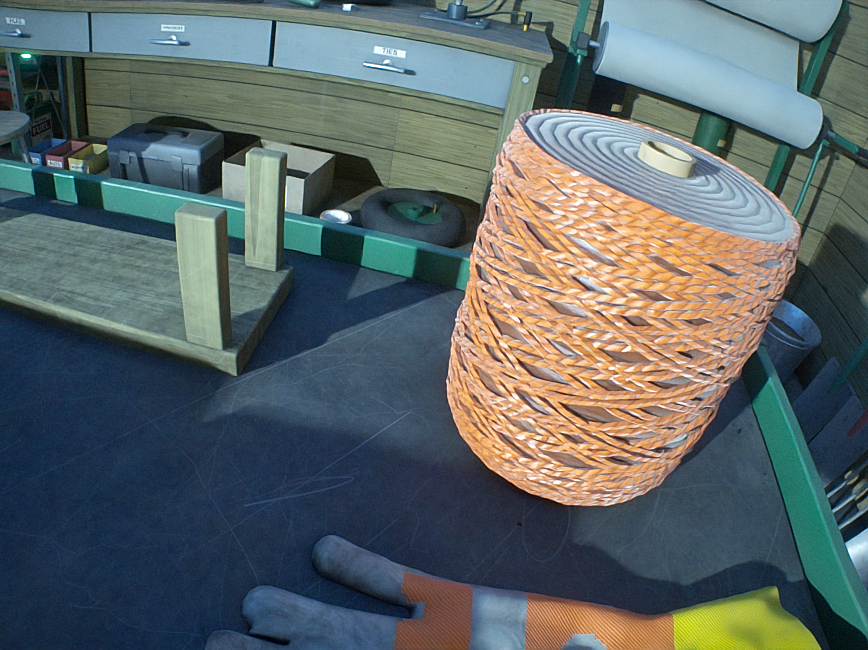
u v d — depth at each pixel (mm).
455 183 2078
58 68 1965
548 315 214
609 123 274
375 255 413
